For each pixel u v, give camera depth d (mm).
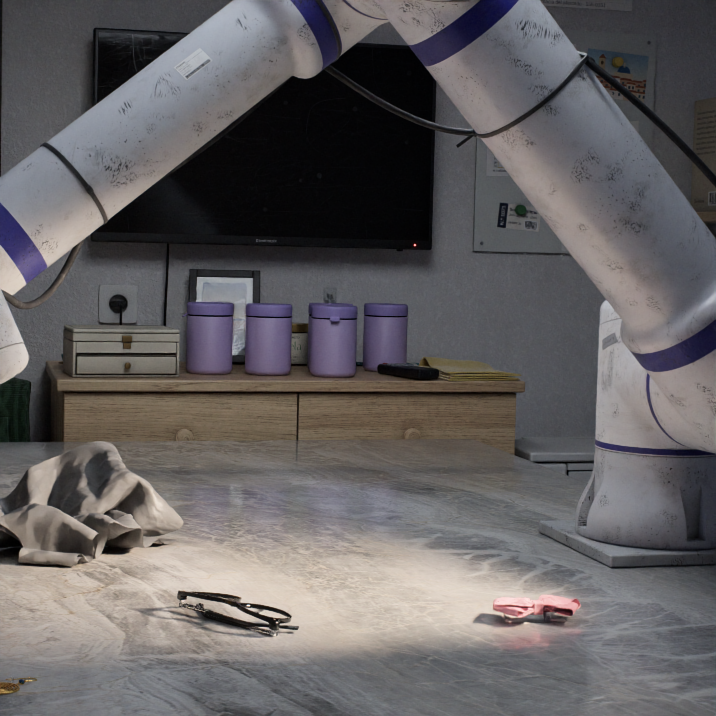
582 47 3504
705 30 3584
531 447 3216
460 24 1498
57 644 1368
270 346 3009
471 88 1534
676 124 3584
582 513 1878
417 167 3350
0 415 3098
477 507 2149
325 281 3413
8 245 1502
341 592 1602
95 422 2860
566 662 1352
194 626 1445
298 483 2324
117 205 1559
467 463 2587
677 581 1697
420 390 2992
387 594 1598
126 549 1796
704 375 1630
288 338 3032
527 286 3526
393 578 1676
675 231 1592
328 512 2079
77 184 1522
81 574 1656
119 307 3319
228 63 1569
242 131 3255
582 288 3558
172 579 1643
